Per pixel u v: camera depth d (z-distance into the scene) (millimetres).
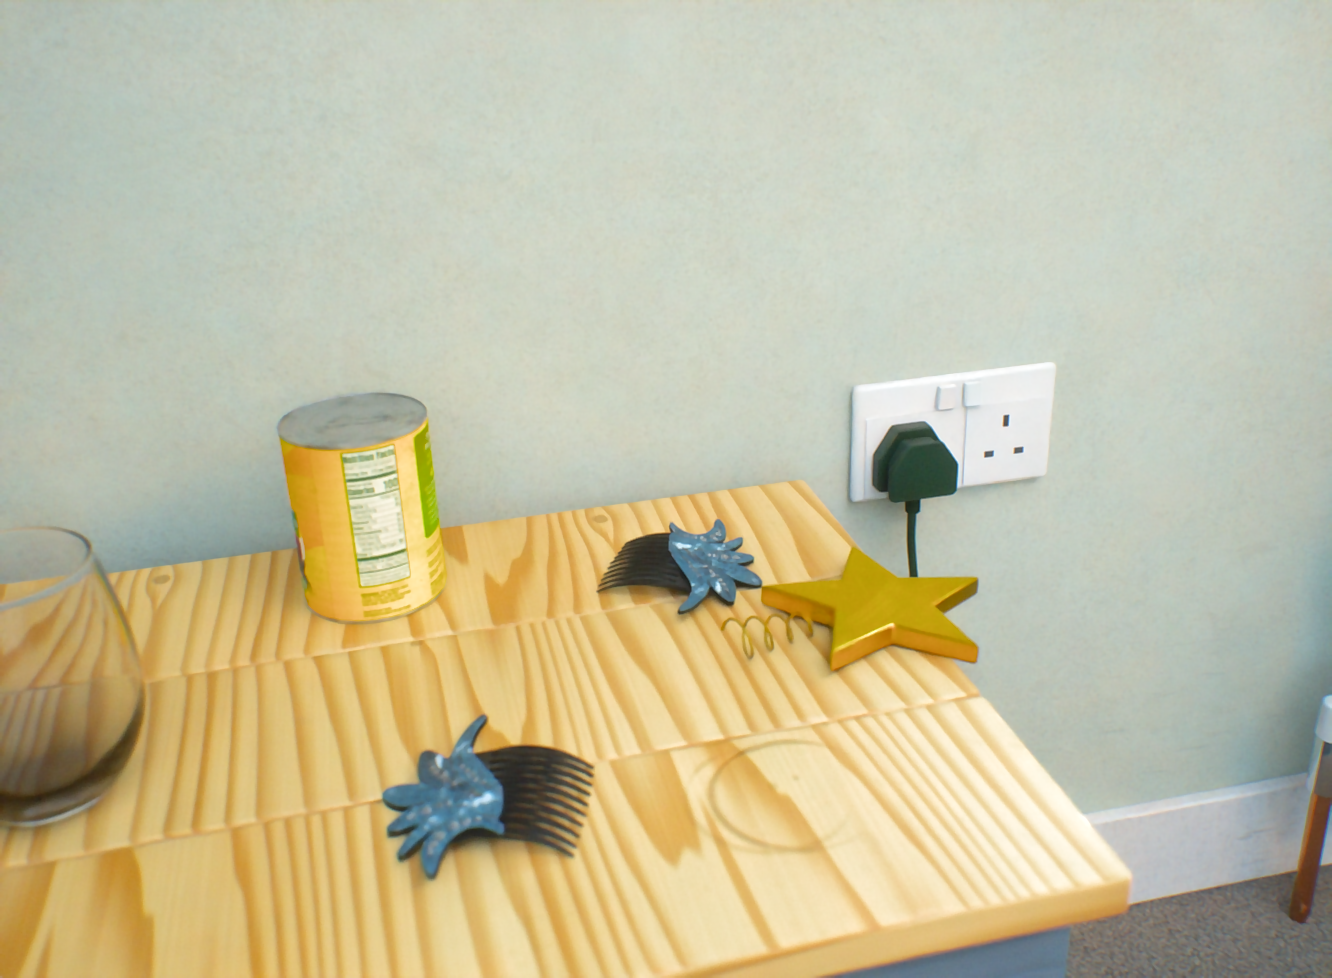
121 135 708
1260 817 1106
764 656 650
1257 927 1085
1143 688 1039
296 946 482
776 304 838
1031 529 954
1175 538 989
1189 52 840
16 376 743
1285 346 946
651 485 866
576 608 698
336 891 508
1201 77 849
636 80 763
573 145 768
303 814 553
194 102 711
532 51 743
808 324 849
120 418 766
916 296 860
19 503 771
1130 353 916
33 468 765
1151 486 965
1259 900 1112
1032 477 927
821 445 885
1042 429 911
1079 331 900
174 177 723
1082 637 1004
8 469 762
